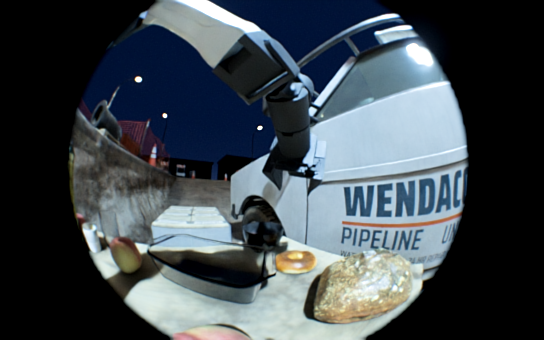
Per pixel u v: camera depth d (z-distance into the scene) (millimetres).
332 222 530
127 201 820
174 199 3268
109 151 516
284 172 888
